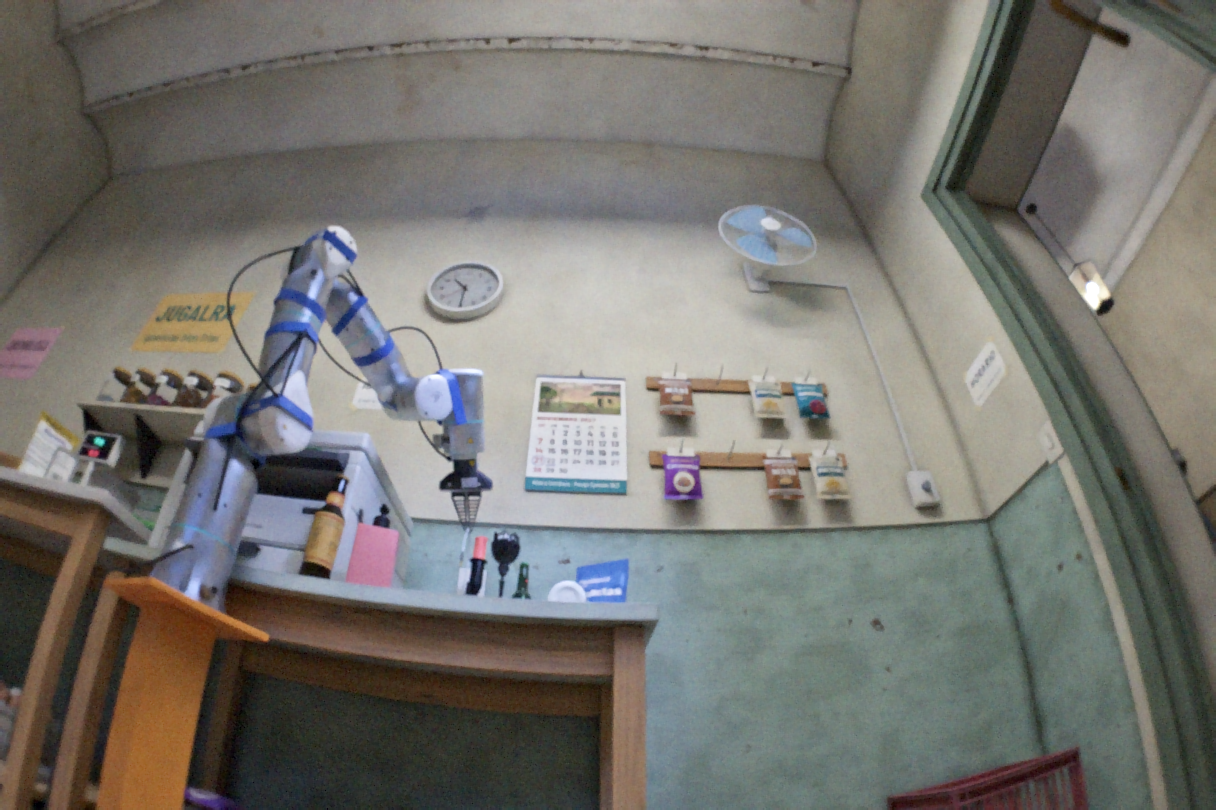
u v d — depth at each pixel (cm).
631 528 159.8
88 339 198.5
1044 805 99.9
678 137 307.9
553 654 83.2
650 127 305.9
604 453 175.1
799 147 308.9
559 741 121.1
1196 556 95.6
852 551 155.9
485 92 293.3
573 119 303.9
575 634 85.5
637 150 302.8
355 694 124.1
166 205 269.7
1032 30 140.1
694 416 186.4
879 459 177.4
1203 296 261.8
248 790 102.6
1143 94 242.0
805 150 309.5
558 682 125.3
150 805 48.2
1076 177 303.2
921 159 205.8
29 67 197.2
